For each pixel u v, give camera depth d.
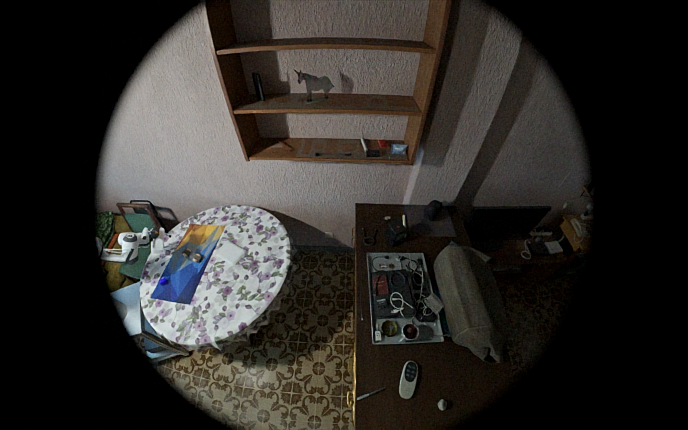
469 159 1.412
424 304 1.131
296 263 2.373
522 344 1.748
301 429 1.372
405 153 1.336
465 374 0.934
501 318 1.003
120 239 1.123
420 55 1.083
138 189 1.880
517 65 1.061
